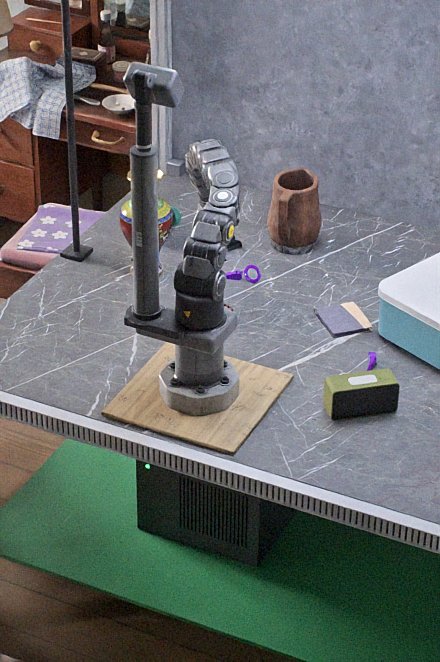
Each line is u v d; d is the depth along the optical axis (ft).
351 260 12.115
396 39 11.842
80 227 14.599
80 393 10.572
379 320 11.093
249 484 9.880
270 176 12.994
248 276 11.819
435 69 11.822
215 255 9.873
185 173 13.344
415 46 11.801
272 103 12.626
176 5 12.568
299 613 11.294
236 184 10.168
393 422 10.319
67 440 13.031
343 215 12.731
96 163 16.408
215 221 9.946
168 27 12.650
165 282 11.814
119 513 12.232
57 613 12.385
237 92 12.724
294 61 12.338
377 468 9.900
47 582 12.690
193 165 11.108
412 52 11.837
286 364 10.888
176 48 12.775
